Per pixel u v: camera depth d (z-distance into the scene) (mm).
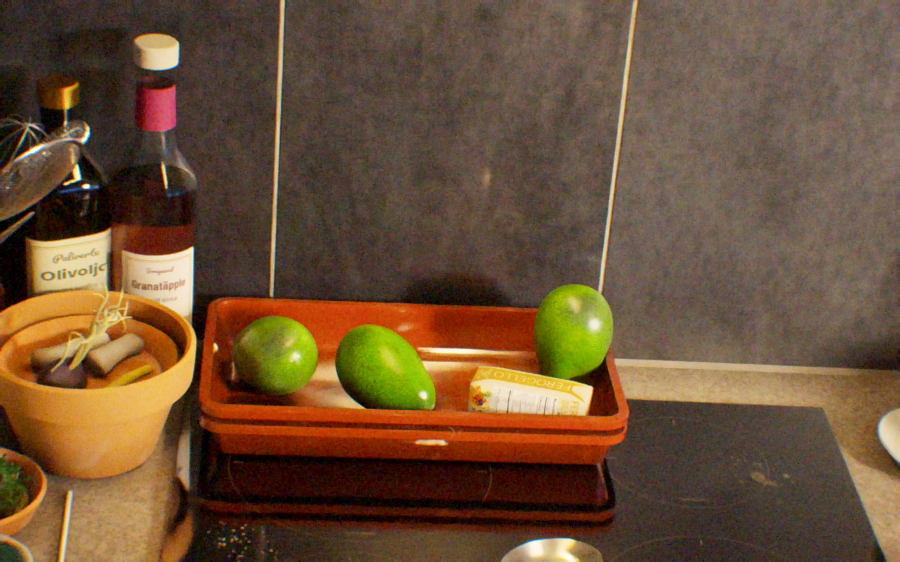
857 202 1822
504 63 1745
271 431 1647
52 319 1711
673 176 1801
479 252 1827
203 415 1652
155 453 1684
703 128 1781
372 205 1801
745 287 1856
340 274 1830
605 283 1847
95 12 1707
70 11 1705
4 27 1709
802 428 1791
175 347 1672
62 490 1624
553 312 1730
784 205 1819
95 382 1648
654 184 1804
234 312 1809
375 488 1650
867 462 1758
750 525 1643
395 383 1682
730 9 1732
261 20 1717
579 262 1836
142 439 1636
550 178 1796
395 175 1788
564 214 1813
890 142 1796
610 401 1718
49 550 1548
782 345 1886
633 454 1729
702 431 1773
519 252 1829
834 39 1749
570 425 1662
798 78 1764
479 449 1682
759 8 1733
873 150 1799
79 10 1705
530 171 1792
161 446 1694
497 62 1744
